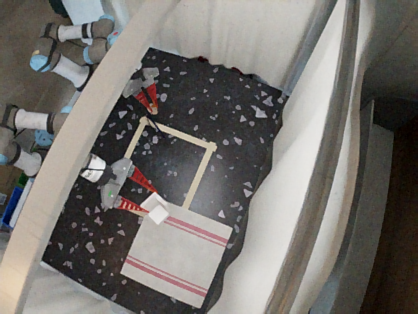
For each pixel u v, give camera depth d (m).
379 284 0.717
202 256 1.013
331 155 0.279
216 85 1.225
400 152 0.860
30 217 0.241
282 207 0.572
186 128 1.165
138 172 0.805
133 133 1.161
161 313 0.948
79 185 1.096
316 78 0.659
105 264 1.003
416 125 0.787
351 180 0.275
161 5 0.317
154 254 1.015
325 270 0.251
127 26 0.307
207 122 1.172
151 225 1.048
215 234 1.037
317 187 0.264
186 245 1.025
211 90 1.217
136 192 1.087
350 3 0.345
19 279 0.222
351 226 0.733
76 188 1.092
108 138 1.155
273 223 0.613
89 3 1.774
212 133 1.157
